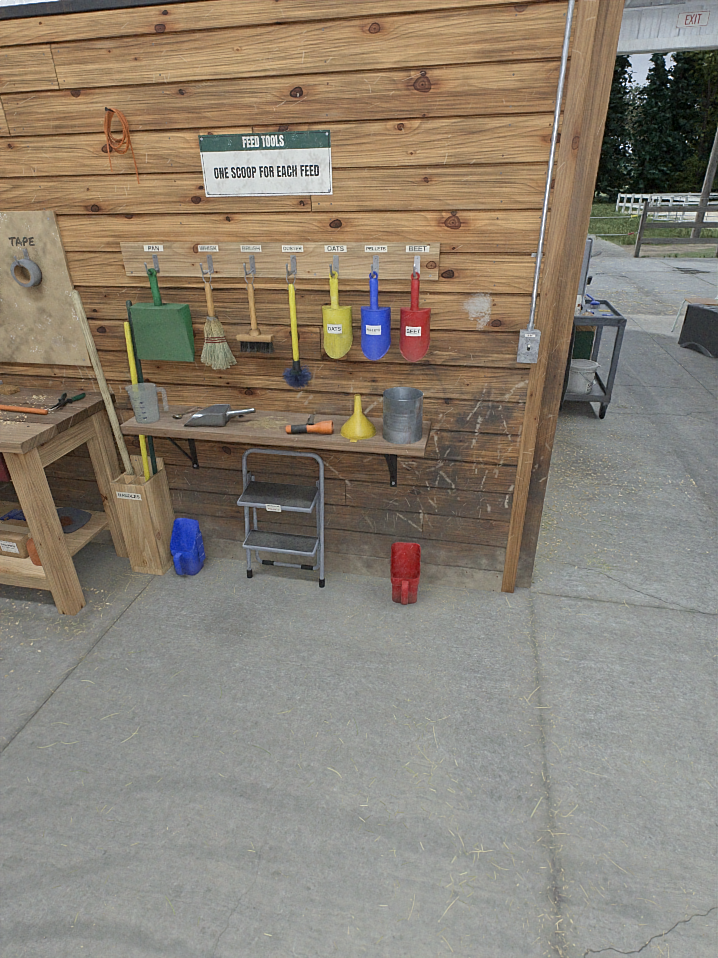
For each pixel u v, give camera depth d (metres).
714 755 1.861
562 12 1.630
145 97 1.980
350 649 2.320
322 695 2.111
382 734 1.955
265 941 1.420
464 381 2.201
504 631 2.399
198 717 2.032
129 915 1.476
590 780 1.790
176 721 2.018
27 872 1.575
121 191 2.153
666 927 1.432
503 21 1.669
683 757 1.856
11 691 2.153
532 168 1.825
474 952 1.392
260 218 2.085
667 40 6.598
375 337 2.114
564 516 3.229
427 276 2.030
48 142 2.127
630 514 3.236
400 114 1.836
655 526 3.118
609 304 4.703
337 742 1.929
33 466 2.220
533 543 2.539
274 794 1.767
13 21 1.960
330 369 2.302
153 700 2.103
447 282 2.045
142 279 2.300
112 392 2.590
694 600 2.557
